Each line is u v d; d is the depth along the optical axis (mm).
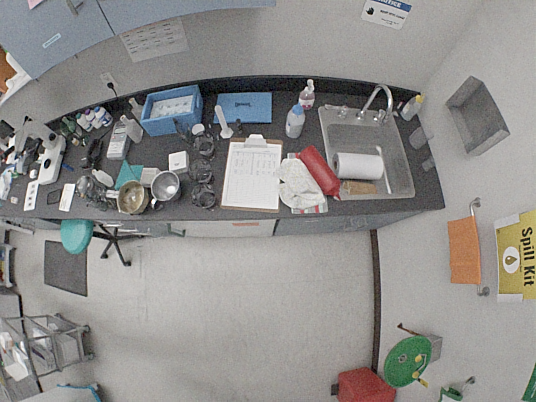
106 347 1367
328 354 1406
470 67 503
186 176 867
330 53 774
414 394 717
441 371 598
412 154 898
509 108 364
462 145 679
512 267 337
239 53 783
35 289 1464
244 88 967
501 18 206
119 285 1563
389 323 1255
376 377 1116
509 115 374
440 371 605
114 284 1563
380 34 629
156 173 830
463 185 698
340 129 976
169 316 1503
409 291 1089
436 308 806
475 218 621
